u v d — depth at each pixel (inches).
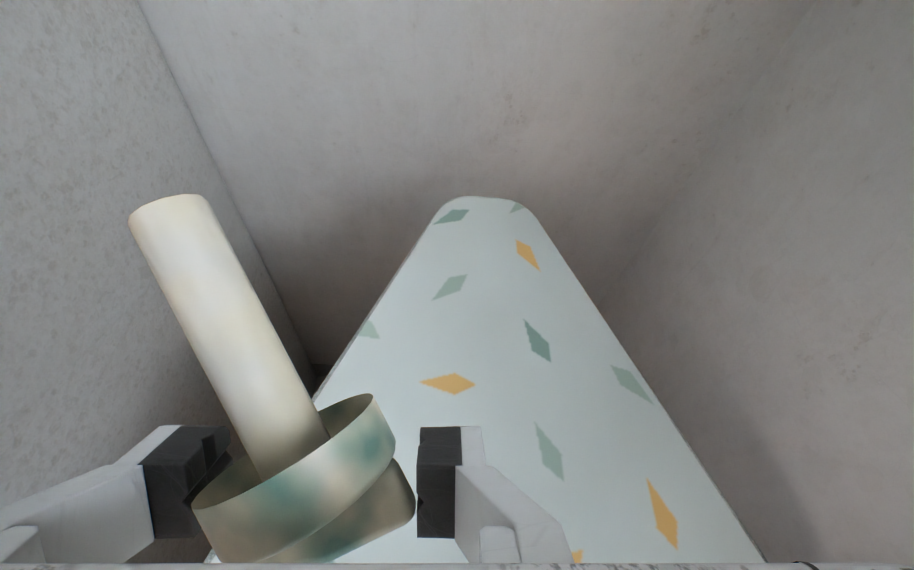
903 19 12.80
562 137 21.01
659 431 11.83
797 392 15.62
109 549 3.20
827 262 14.76
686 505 10.80
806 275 15.55
